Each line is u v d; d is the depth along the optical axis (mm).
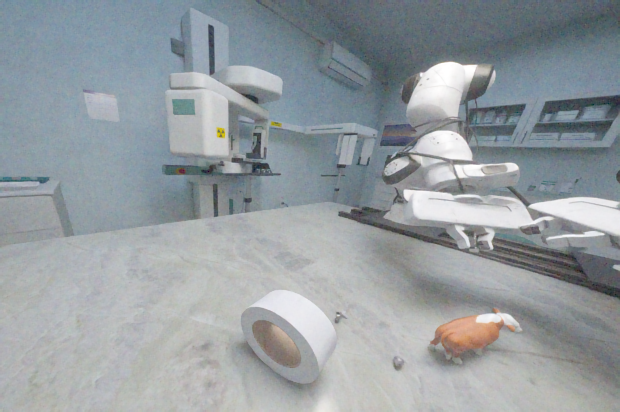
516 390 259
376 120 3519
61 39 1155
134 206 1633
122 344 283
